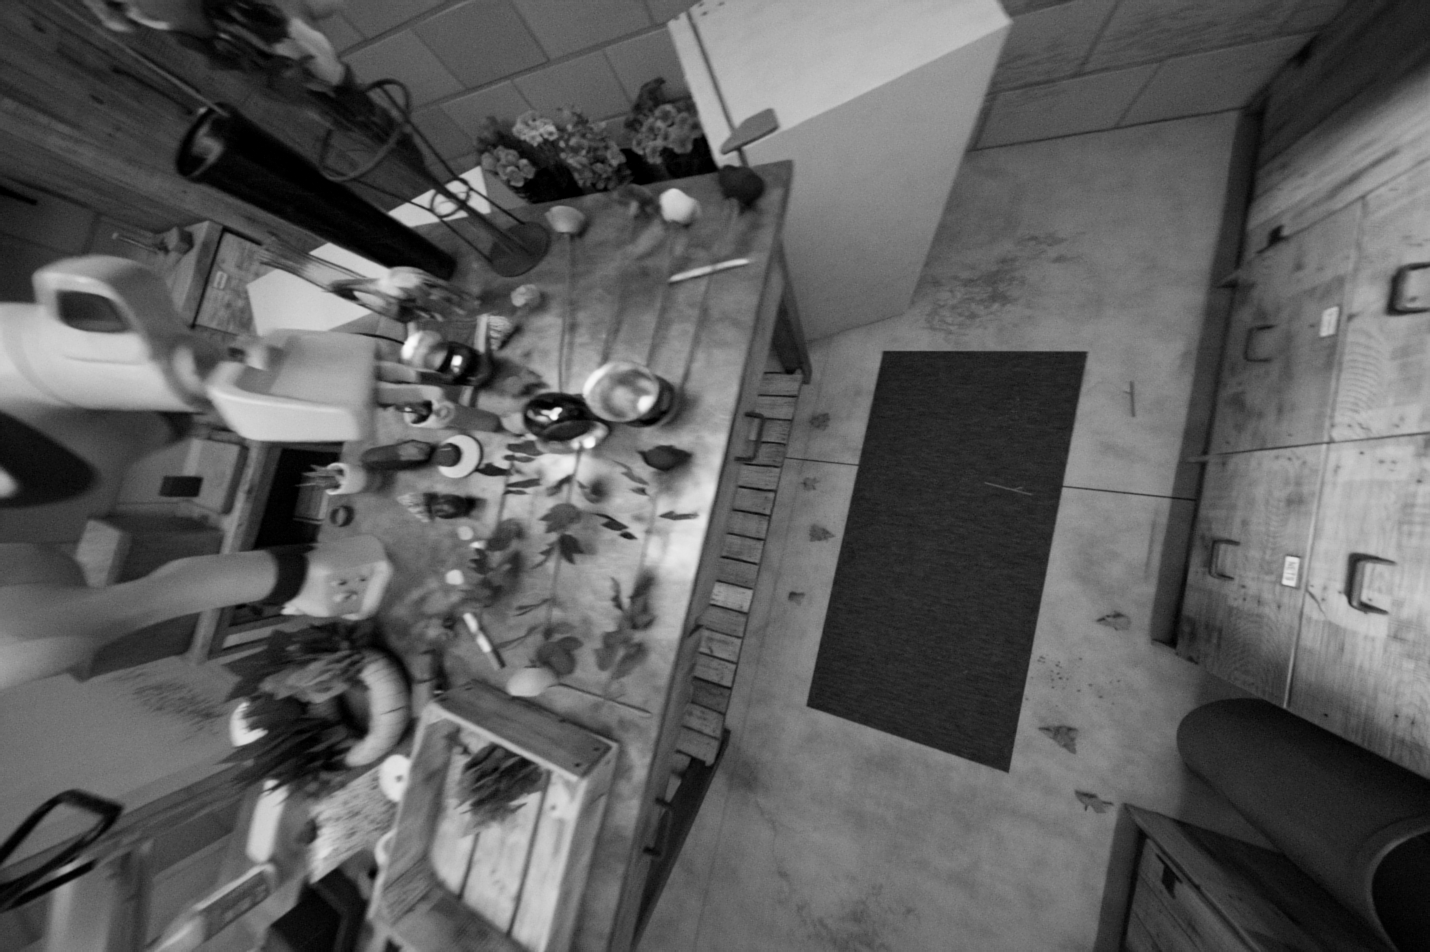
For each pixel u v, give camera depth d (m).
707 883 1.282
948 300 1.260
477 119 1.421
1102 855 0.969
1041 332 1.159
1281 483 0.756
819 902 1.165
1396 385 0.623
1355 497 0.643
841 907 1.144
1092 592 1.041
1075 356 1.118
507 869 0.525
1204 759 0.870
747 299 0.521
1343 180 0.763
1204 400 1.013
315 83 0.395
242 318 1.304
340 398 0.266
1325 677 0.632
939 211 0.821
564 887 0.439
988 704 1.082
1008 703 1.067
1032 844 1.017
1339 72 0.814
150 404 0.246
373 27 1.146
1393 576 0.581
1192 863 0.811
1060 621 1.056
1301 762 0.730
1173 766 0.946
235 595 0.541
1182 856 0.826
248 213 1.270
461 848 0.555
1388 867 0.759
